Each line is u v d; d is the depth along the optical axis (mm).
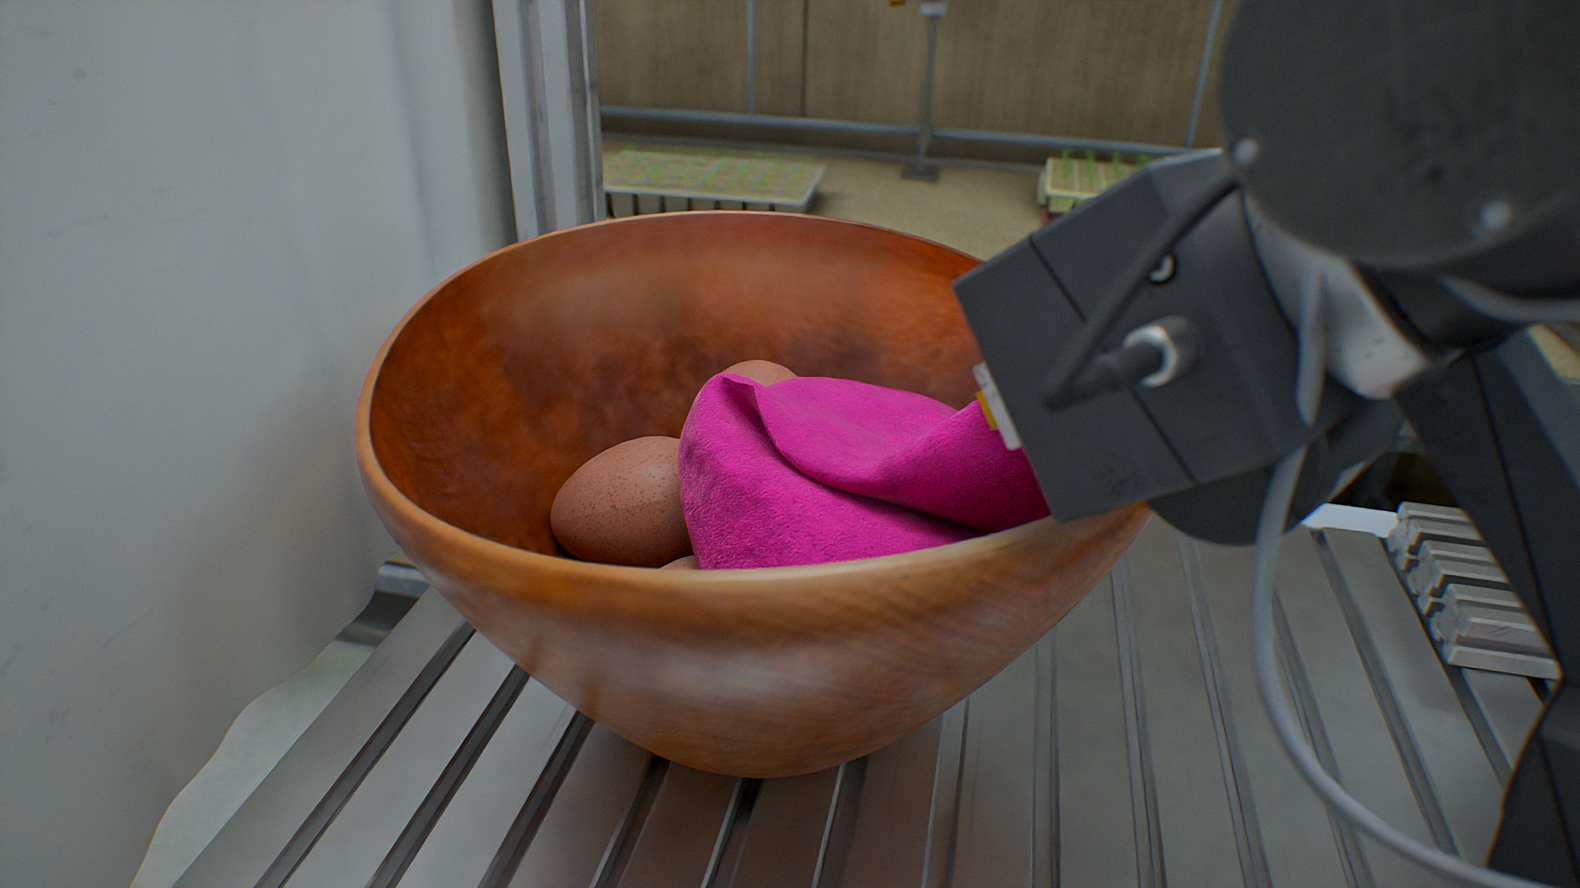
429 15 490
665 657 252
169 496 368
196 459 375
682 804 390
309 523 439
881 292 487
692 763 350
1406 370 190
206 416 373
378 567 515
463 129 530
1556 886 183
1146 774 417
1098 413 208
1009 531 253
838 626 241
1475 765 414
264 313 394
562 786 396
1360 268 183
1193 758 416
